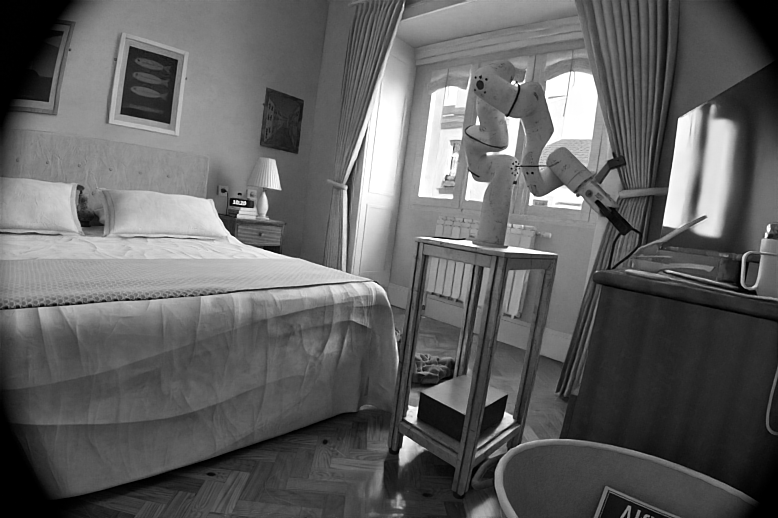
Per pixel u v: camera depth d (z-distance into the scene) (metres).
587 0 1.866
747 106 0.877
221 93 2.926
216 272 1.352
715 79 1.592
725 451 0.637
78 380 0.802
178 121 2.703
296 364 1.310
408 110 3.458
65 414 0.784
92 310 0.825
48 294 0.805
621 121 1.789
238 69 2.986
